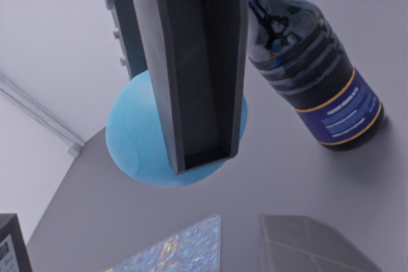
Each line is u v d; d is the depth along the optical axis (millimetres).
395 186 249
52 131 980
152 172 149
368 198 258
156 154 144
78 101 948
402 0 394
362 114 273
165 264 373
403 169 254
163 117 125
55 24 819
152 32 101
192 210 407
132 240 458
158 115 135
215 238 345
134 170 151
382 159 272
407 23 361
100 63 874
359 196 264
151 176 151
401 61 330
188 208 416
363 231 243
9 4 797
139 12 111
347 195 272
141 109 144
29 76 910
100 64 875
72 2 785
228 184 392
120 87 913
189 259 351
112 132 150
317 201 289
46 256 636
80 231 603
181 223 405
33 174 870
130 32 179
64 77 905
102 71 887
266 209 324
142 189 541
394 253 219
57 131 984
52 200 863
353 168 285
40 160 906
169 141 128
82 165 885
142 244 434
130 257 431
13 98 924
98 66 879
